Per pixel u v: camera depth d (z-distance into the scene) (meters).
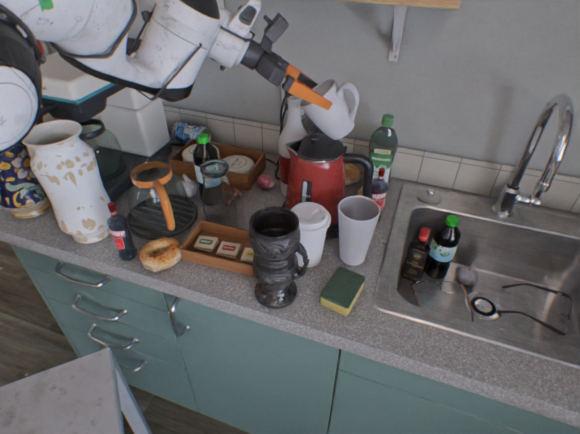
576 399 0.683
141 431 0.949
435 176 1.151
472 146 1.071
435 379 0.746
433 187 1.164
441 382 0.811
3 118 0.288
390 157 1.071
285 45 1.086
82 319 1.267
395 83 1.043
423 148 1.123
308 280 0.885
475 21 0.901
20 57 0.294
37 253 1.101
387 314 0.815
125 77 0.530
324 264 0.923
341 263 0.926
